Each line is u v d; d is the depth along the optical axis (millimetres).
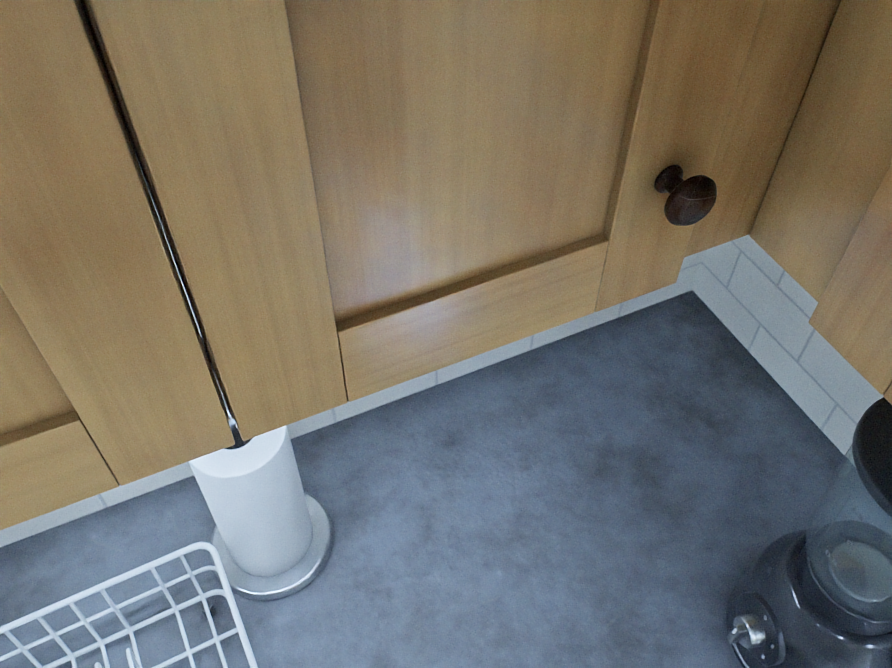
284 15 328
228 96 342
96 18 299
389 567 973
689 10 419
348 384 516
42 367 411
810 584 784
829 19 500
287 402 502
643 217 526
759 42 488
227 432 497
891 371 521
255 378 474
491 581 962
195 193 368
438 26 371
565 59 417
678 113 470
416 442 1086
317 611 938
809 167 555
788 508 1026
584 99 442
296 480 876
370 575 966
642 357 1181
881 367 528
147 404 450
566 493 1037
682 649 913
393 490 1039
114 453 467
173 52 319
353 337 486
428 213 451
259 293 428
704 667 901
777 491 1041
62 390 428
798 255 592
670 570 972
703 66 452
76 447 451
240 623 803
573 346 1194
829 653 784
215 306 421
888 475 632
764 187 598
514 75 409
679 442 1088
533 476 1053
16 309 371
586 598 949
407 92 389
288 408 507
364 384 523
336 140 391
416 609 940
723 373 1163
